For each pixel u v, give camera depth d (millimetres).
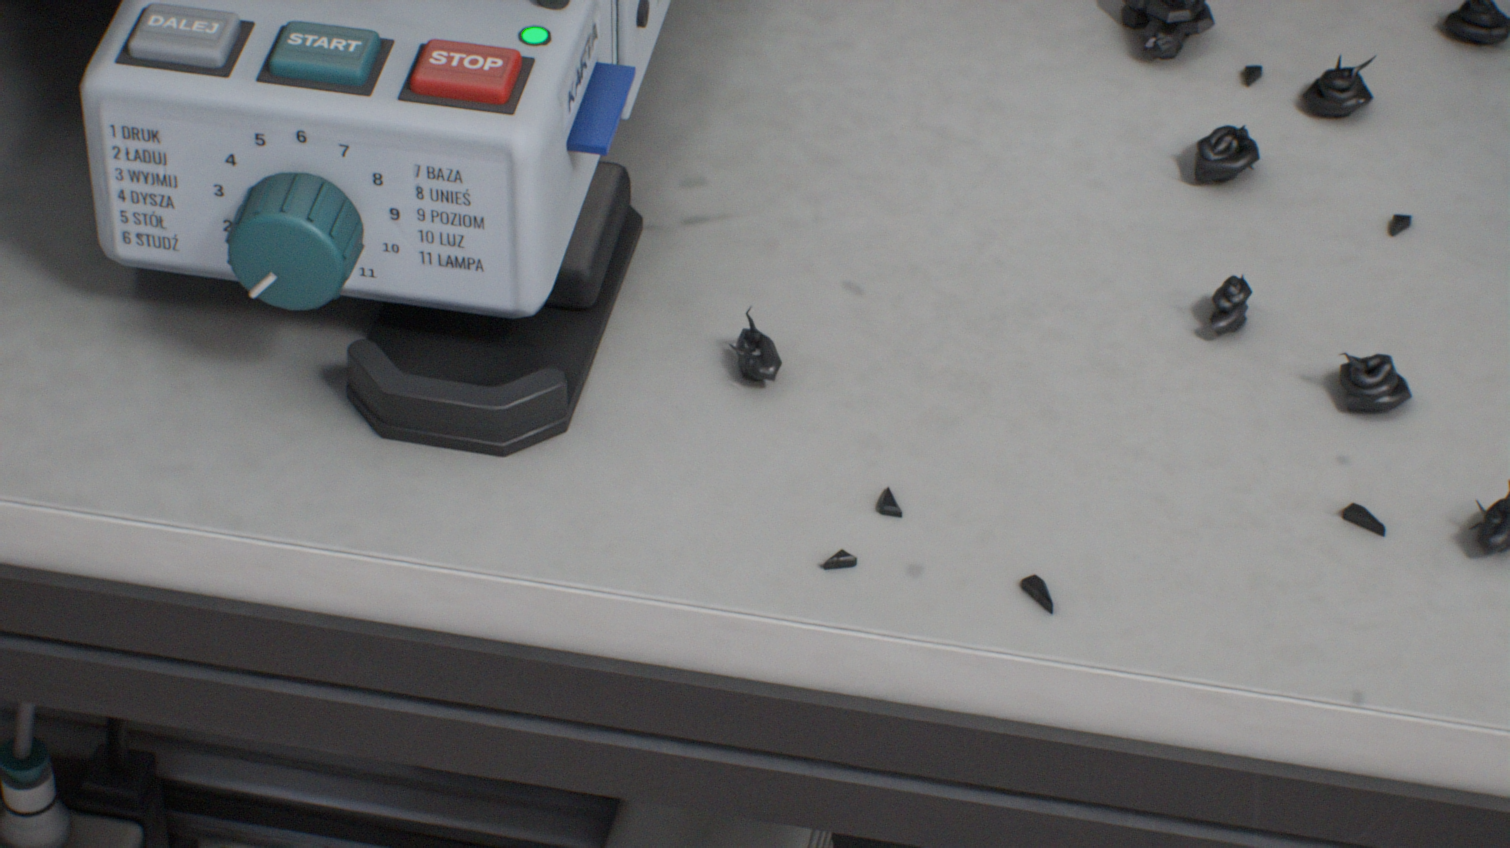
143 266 706
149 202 694
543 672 677
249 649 688
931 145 760
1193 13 779
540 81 683
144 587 687
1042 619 664
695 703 675
